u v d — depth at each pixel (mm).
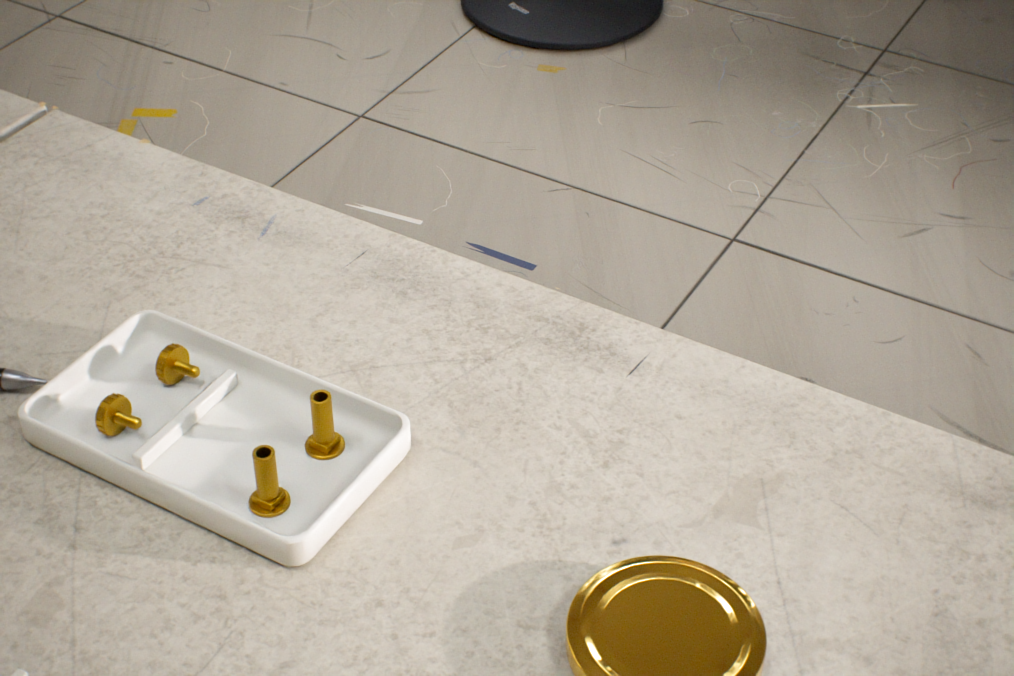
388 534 568
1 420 614
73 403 616
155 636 529
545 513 577
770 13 2518
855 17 2511
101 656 522
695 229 2040
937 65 2391
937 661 525
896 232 2038
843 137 2223
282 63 2372
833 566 558
